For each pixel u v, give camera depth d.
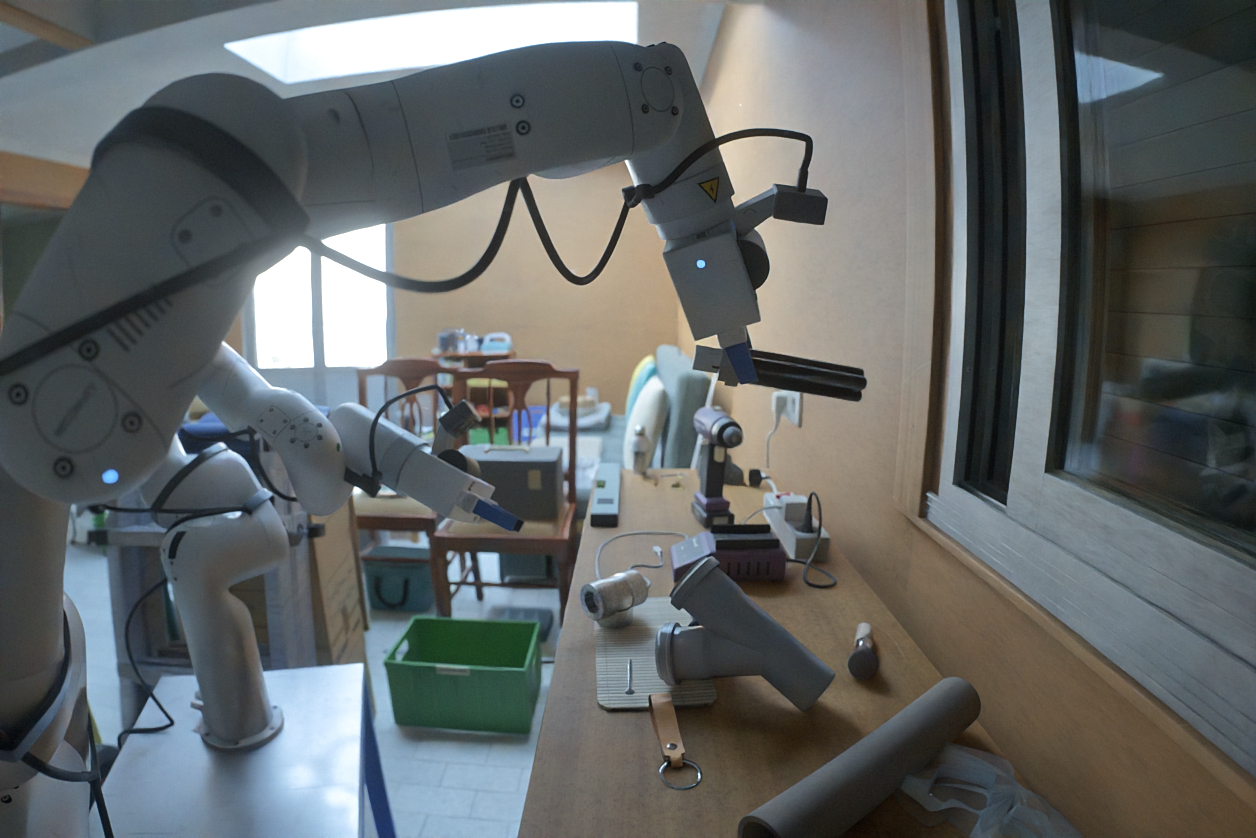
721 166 0.481
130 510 0.713
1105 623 0.404
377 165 0.317
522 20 2.920
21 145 3.004
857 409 1.016
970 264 0.657
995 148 0.633
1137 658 0.364
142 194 0.200
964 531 0.646
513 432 5.222
